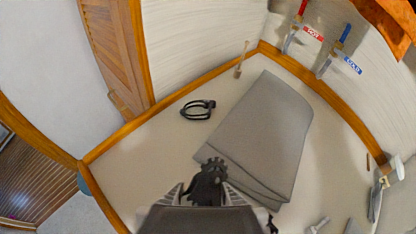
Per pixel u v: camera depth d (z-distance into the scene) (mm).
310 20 271
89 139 789
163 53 231
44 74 373
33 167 998
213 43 302
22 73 286
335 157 274
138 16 152
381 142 236
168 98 311
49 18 253
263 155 247
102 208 193
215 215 52
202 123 300
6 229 340
